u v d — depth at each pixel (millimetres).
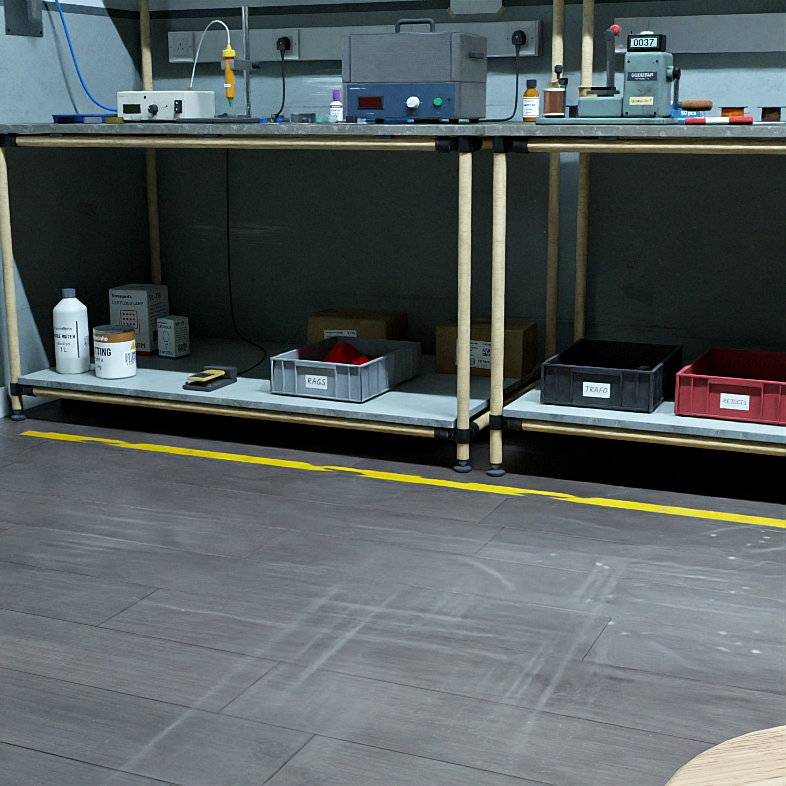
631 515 2619
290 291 3875
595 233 3460
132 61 3887
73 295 3418
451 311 3676
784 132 2494
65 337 3409
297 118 3179
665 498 2731
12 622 2088
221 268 3957
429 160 3609
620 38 3287
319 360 3372
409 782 1590
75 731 1723
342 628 2059
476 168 3558
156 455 3083
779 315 3309
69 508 2679
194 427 3351
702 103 2674
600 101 2726
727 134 2538
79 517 2620
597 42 3354
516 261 3567
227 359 3628
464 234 2812
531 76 3443
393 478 2882
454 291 3660
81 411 3532
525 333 3351
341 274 3794
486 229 3583
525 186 3512
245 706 1792
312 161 3757
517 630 2048
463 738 1699
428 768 1623
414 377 3336
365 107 3031
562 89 2751
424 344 3732
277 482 2858
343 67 3033
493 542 2461
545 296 3553
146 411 3530
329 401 3108
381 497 2746
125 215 3921
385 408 3034
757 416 2706
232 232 3915
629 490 2789
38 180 3537
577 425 2801
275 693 1832
